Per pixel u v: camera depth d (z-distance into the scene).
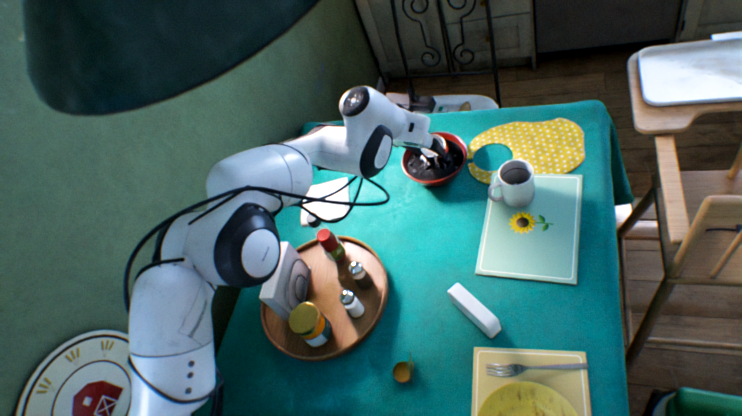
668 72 1.267
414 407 1.015
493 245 1.173
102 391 1.041
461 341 1.066
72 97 0.399
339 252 1.203
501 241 1.172
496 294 1.105
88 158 1.051
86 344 1.020
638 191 1.973
